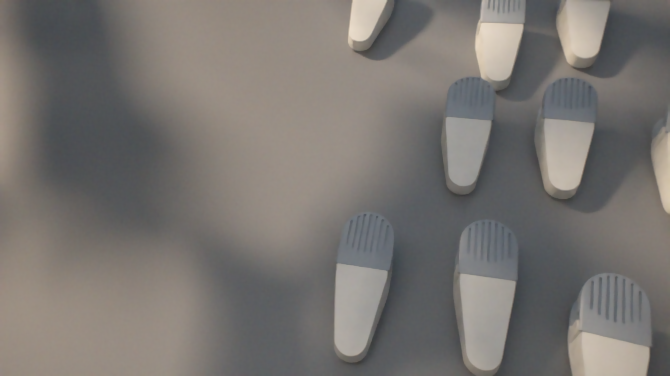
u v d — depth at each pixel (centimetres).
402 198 41.1
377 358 34.7
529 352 34.6
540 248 38.4
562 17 48.8
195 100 47.5
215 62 50.0
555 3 51.9
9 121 46.9
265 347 35.4
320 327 35.9
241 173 43.1
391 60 49.2
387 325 35.8
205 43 51.4
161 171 43.5
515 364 34.2
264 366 34.8
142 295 37.8
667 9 50.5
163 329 36.4
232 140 45.0
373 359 34.7
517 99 45.9
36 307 37.8
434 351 34.8
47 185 43.2
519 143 43.4
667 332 35.1
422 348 34.9
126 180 43.2
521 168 42.1
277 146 44.4
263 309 36.8
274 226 40.3
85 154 44.7
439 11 52.3
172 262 39.1
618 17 50.4
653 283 36.8
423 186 41.6
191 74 49.3
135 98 47.9
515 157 42.7
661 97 45.2
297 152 44.0
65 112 47.3
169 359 35.3
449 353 34.7
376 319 34.9
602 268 37.4
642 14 50.4
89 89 48.7
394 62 49.0
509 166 42.3
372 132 44.8
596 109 41.5
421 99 46.5
